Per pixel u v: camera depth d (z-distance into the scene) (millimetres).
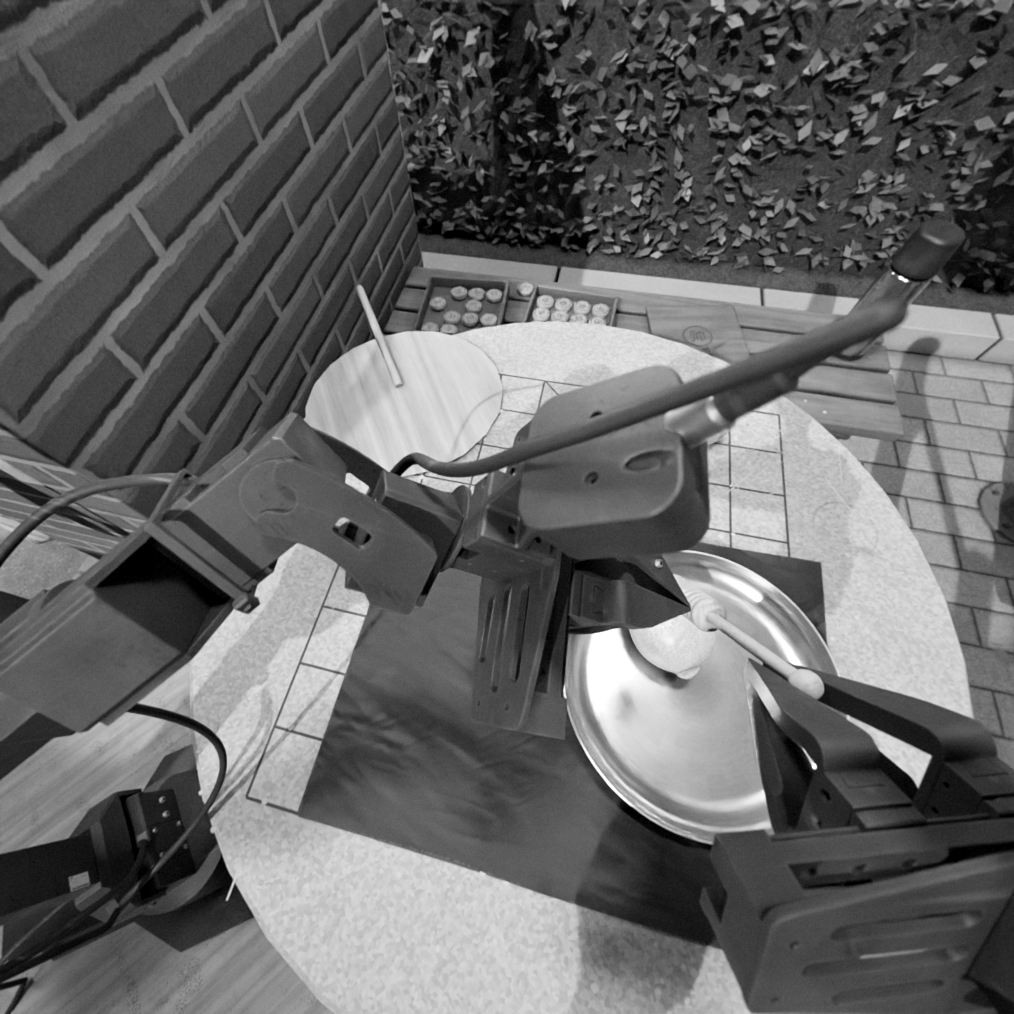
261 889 387
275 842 402
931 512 1283
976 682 1079
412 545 174
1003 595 1169
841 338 84
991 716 1045
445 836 397
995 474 1328
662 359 642
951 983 127
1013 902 114
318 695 457
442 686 454
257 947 510
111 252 474
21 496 719
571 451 133
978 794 144
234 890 527
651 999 345
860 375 978
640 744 420
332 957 365
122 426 521
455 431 596
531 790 410
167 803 493
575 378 633
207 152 563
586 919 369
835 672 420
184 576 175
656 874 379
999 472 1330
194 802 507
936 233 778
